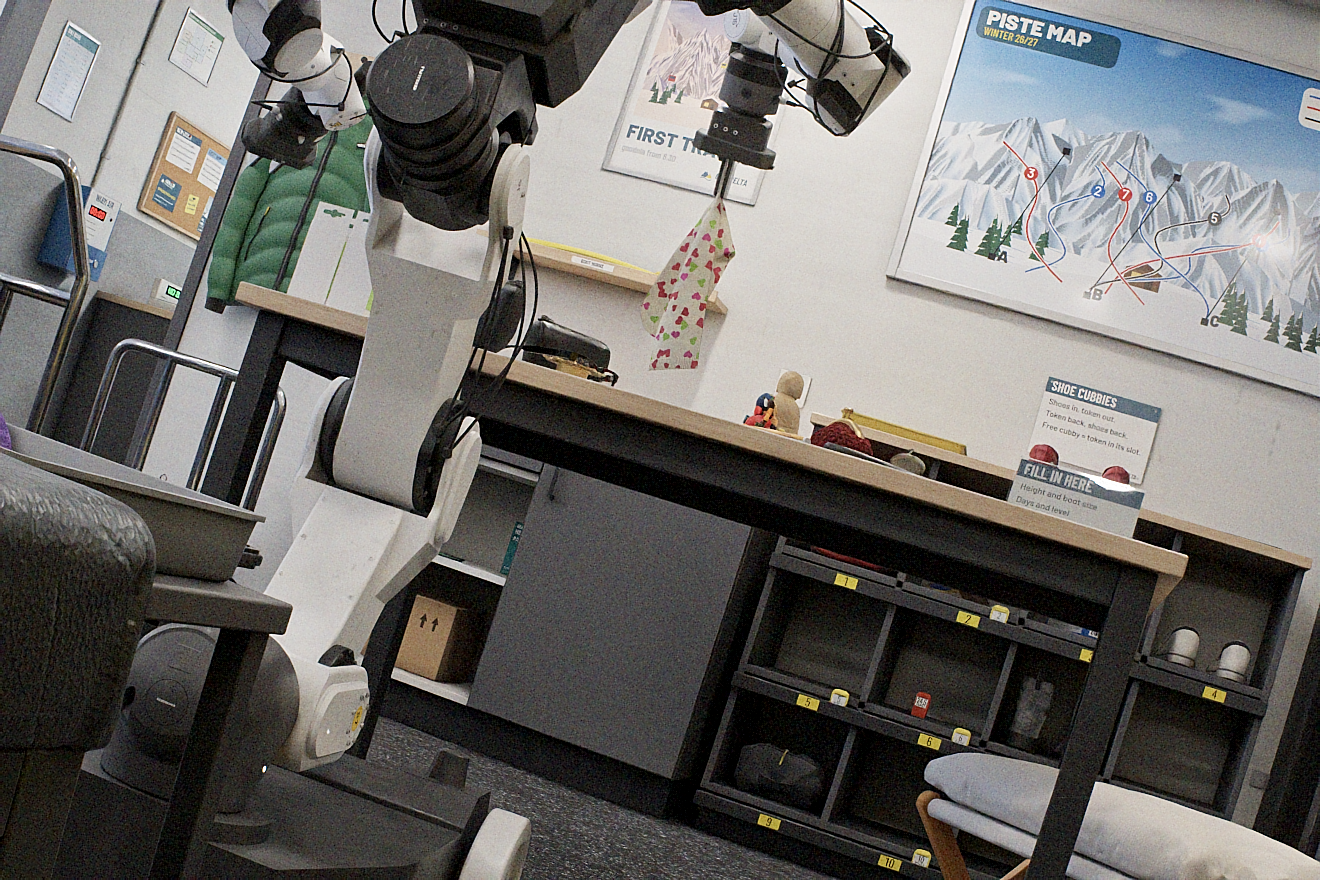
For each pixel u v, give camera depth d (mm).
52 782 611
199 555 985
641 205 4376
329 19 4727
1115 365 3987
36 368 6006
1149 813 1941
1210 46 4012
